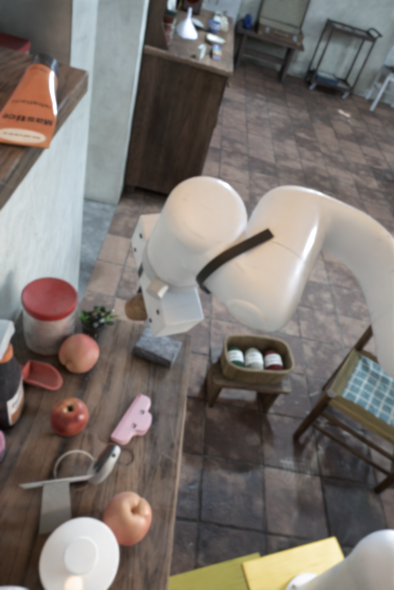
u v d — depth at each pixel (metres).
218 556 1.469
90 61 1.223
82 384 0.917
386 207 3.683
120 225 2.617
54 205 1.179
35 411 0.851
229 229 0.367
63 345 0.903
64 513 0.700
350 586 0.643
